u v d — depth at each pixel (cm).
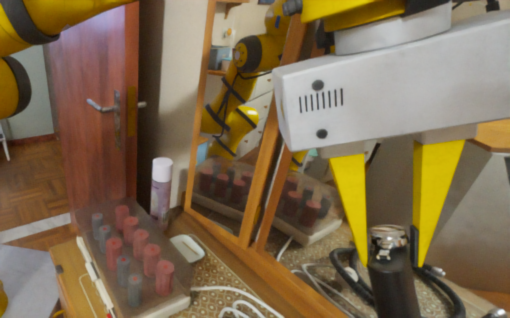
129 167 87.4
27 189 233.2
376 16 15.4
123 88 76.2
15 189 233.1
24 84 46.1
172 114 87.2
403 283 19.0
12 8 27.6
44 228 191.7
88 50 93.6
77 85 113.0
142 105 84.7
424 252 21.3
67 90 128.4
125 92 75.9
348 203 21.6
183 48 76.0
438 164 18.9
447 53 15.0
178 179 92.2
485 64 14.7
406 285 19.0
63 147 163.5
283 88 18.0
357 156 20.2
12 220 198.7
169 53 81.8
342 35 17.7
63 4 30.4
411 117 16.5
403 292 19.0
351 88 16.8
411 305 19.1
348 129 17.7
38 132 313.9
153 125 98.6
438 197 19.7
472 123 15.7
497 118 15.3
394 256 20.8
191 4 69.8
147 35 89.6
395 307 19.1
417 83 15.8
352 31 17.0
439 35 15.1
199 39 70.1
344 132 17.8
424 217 20.4
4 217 201.6
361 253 22.8
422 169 19.3
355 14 16.1
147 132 103.4
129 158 85.9
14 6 27.4
